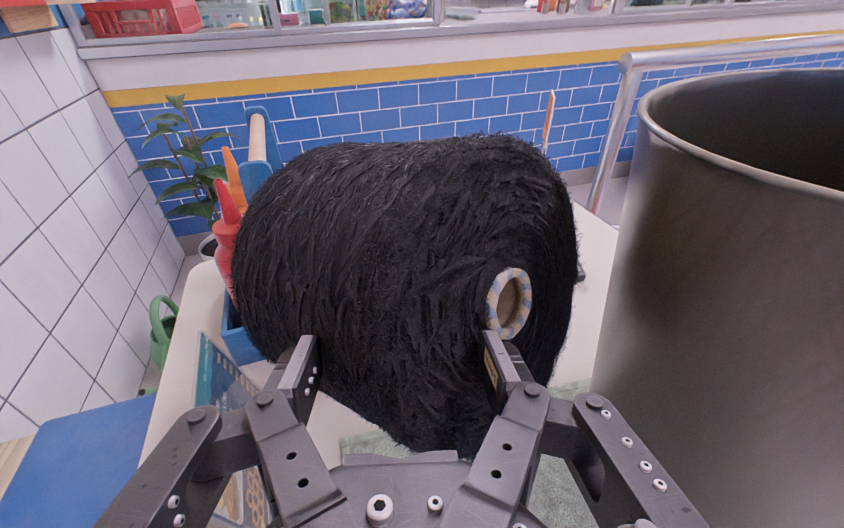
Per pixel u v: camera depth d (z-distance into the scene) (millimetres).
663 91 190
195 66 1459
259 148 354
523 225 178
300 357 140
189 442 101
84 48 1315
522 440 96
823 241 103
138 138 1539
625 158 2432
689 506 84
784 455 151
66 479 608
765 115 234
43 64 1126
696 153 121
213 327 475
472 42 1724
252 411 112
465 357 167
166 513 86
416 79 1743
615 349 216
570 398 376
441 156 143
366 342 130
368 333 129
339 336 149
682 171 130
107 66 1378
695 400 167
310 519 74
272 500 98
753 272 121
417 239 132
